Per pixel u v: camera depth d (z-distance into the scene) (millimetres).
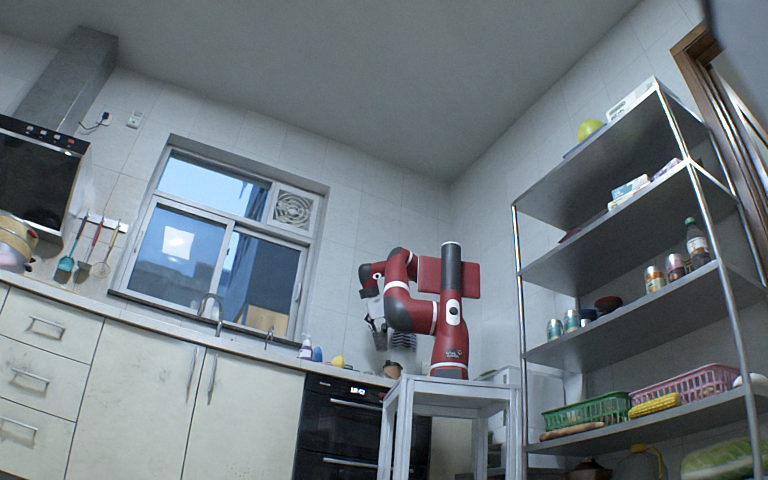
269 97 3071
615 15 2283
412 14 2467
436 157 3459
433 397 1686
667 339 1566
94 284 2234
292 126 3284
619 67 2244
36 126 2047
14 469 1277
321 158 3271
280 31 2615
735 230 1444
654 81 1609
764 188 1486
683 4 1870
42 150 2038
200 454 1629
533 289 2457
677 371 1521
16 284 1535
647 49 2067
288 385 1909
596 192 2018
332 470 2289
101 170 2507
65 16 2460
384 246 3179
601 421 1413
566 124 2568
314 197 3231
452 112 3073
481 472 1678
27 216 2047
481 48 2617
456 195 3573
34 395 1427
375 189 3363
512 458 1417
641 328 1490
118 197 2493
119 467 1469
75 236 2283
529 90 2841
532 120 2902
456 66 2750
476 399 1534
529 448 1588
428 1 2386
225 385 1793
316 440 1853
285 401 1873
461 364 1673
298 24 2569
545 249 2461
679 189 1405
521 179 2847
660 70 1962
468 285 1925
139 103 2808
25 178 2022
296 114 3194
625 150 1775
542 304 2356
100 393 1554
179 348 1773
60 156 2075
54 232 2120
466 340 1754
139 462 1512
